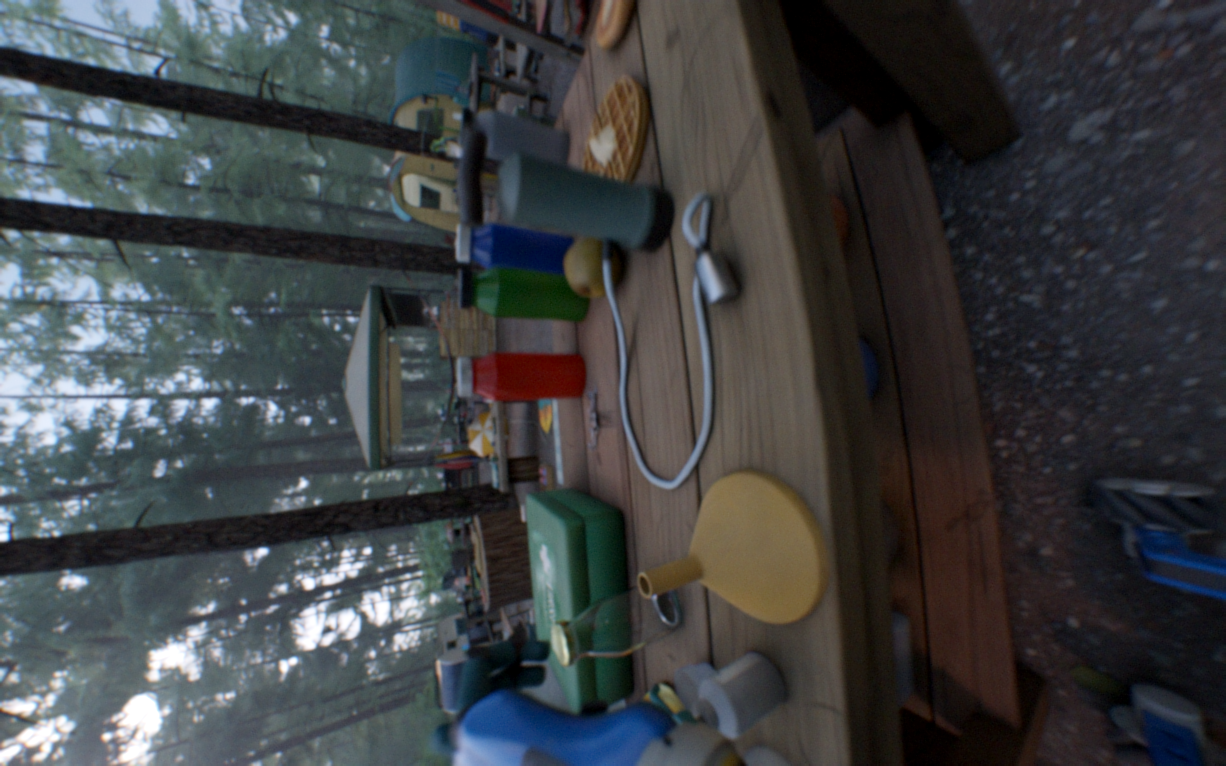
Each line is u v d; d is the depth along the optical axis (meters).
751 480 0.262
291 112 3.635
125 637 12.221
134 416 10.601
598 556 0.448
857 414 0.285
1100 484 0.466
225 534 3.395
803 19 0.441
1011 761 0.431
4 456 8.141
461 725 0.145
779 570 0.220
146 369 14.182
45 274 11.380
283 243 4.046
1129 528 0.444
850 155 0.693
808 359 0.231
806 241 0.248
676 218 0.353
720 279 0.271
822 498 0.222
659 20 0.359
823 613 0.219
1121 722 0.441
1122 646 0.482
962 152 0.606
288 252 4.140
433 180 8.254
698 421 0.336
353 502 4.183
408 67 6.148
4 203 2.937
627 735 0.125
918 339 0.607
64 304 11.045
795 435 0.241
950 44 0.406
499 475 3.538
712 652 0.325
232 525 3.462
